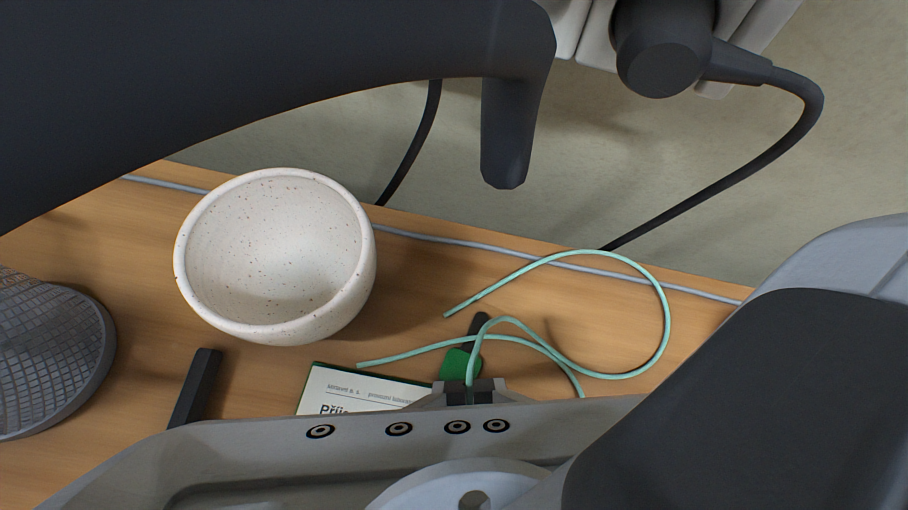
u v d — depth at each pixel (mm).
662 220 265
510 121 51
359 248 246
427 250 282
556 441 119
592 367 267
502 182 62
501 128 52
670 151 279
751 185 296
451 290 274
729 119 247
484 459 87
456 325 265
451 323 265
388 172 359
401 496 82
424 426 129
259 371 239
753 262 392
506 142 54
